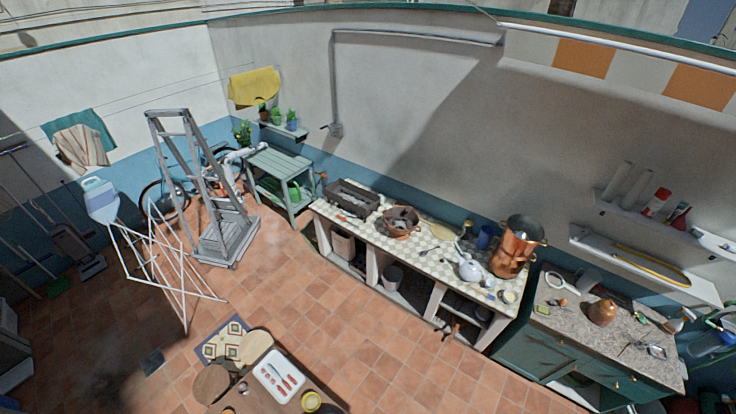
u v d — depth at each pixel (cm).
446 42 142.4
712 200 92.3
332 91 219.2
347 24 175.1
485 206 184.7
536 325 140.1
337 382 180.2
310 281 256.2
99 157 143.0
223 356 189.6
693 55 76.3
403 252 190.8
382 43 167.7
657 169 104.0
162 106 282.5
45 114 189.1
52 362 164.5
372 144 223.3
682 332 126.0
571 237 137.7
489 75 137.7
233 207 279.9
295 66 230.3
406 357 196.5
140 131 271.2
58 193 218.0
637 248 126.5
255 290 244.3
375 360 194.7
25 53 160.9
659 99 91.4
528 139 142.1
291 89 250.7
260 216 332.1
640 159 107.5
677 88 66.8
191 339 198.4
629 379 110.7
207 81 318.3
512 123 143.6
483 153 165.5
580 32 99.5
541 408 157.6
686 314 109.8
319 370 187.1
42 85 179.8
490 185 173.8
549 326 132.6
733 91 56.6
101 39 204.8
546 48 88.2
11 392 140.9
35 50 165.7
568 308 140.7
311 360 193.3
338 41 187.8
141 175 289.7
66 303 209.8
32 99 177.0
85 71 204.3
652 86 71.5
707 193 92.8
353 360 194.6
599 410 143.7
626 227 126.2
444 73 153.8
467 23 129.4
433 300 194.3
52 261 228.2
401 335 212.2
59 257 233.6
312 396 132.9
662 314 129.9
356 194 231.8
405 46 159.3
